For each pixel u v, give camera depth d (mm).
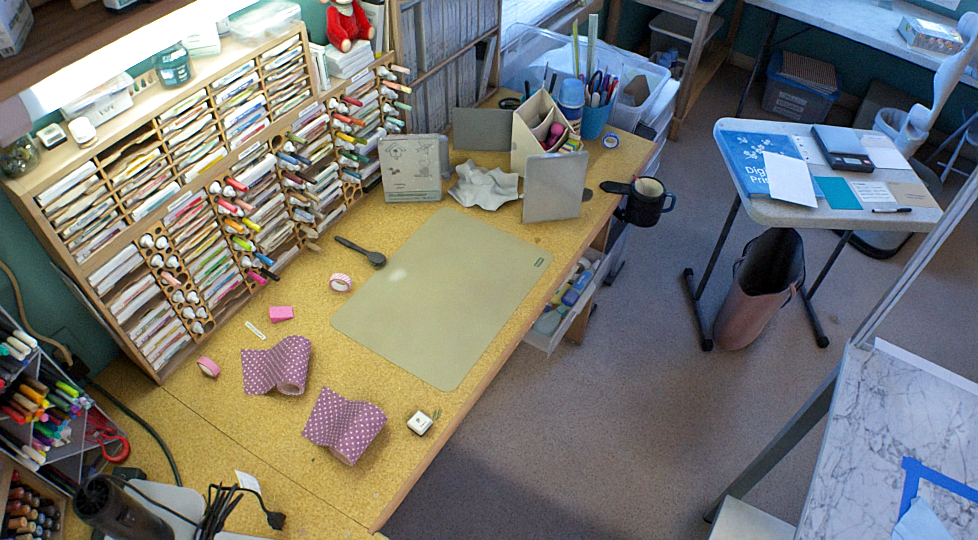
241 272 1099
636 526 1609
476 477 1695
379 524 875
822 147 1675
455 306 1175
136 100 794
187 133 853
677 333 2088
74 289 819
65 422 785
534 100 1401
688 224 2479
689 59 2547
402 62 1259
